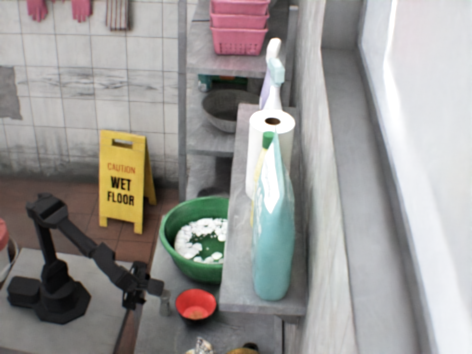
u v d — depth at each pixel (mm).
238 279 1488
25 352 1968
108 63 3427
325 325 1112
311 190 1525
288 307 1426
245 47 2373
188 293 2168
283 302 1435
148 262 3387
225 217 2485
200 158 3177
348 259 908
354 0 1407
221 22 2303
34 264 2293
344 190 1040
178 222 2424
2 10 3249
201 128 2651
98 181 3909
